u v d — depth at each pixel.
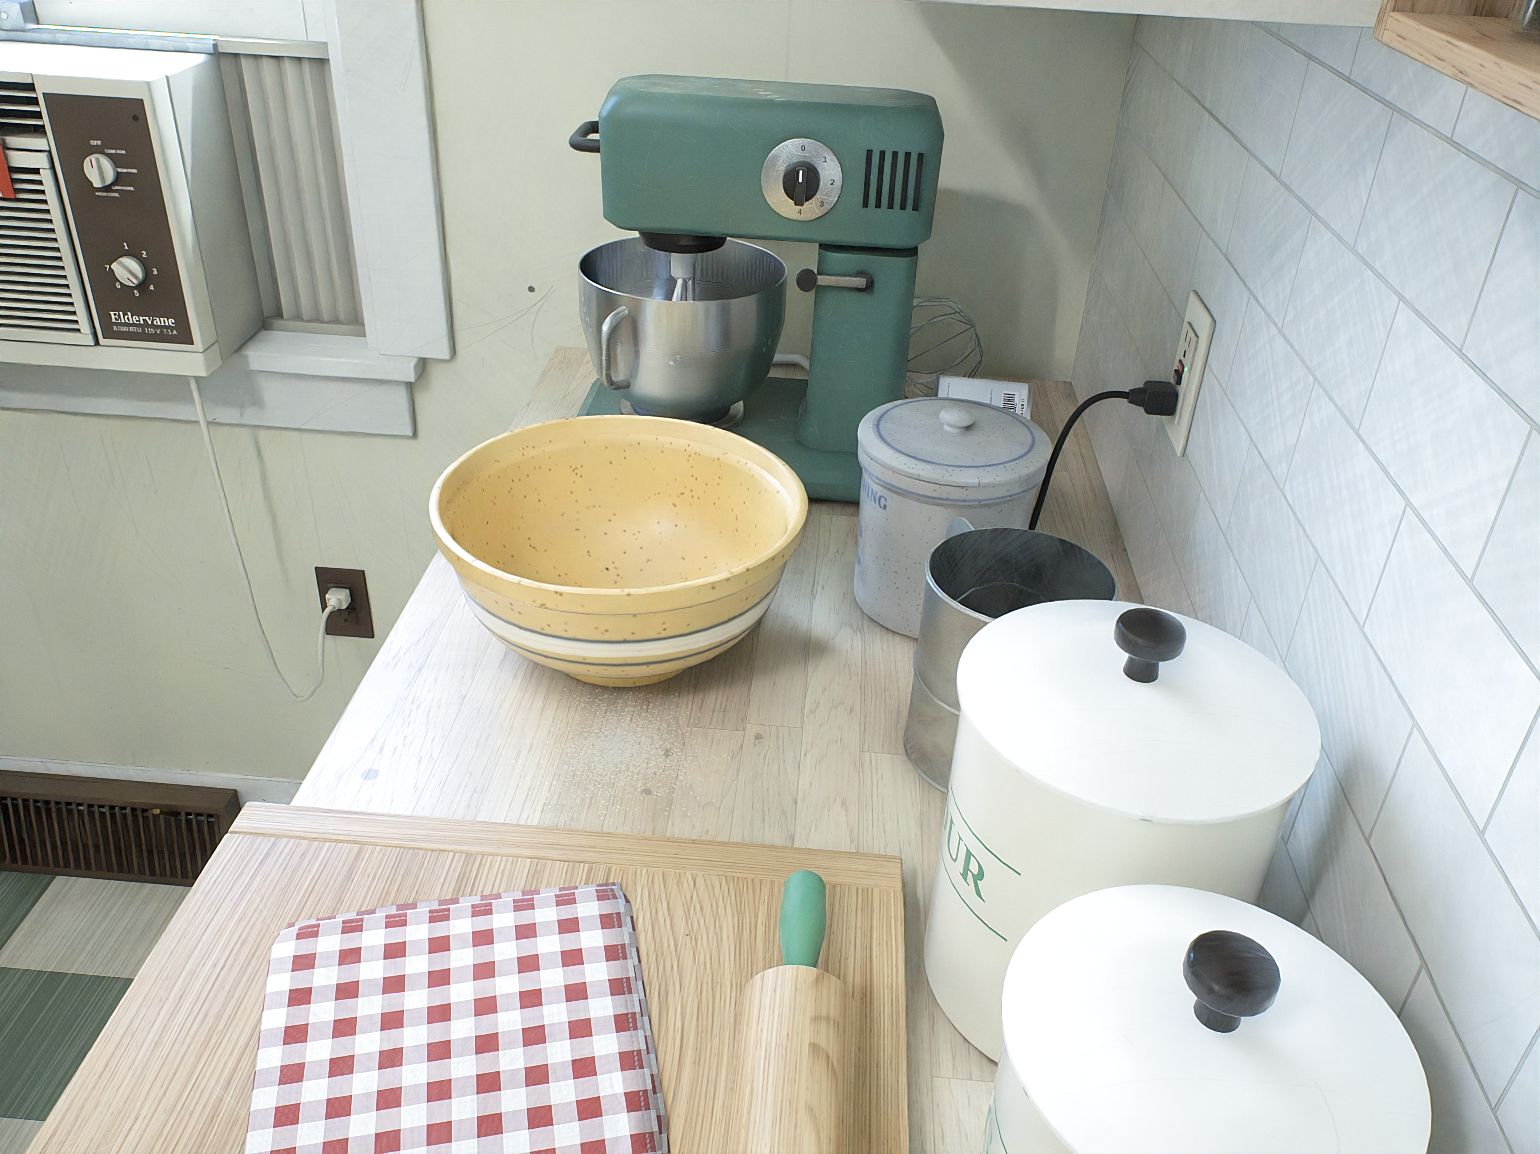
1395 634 0.615
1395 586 0.619
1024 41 1.336
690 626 0.867
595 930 0.723
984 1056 0.693
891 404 1.041
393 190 1.447
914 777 0.887
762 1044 0.603
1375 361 0.661
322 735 1.913
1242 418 0.868
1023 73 1.353
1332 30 0.757
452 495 0.957
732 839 0.826
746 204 1.127
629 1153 0.607
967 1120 0.659
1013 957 0.516
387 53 1.369
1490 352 0.546
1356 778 0.646
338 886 0.750
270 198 1.529
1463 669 0.548
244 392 1.598
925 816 0.853
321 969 0.691
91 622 1.831
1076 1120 0.451
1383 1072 0.471
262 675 1.860
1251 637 0.817
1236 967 0.460
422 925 0.722
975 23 1.331
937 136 1.095
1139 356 1.176
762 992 0.631
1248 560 0.834
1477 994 0.518
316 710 1.888
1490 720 0.523
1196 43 1.060
